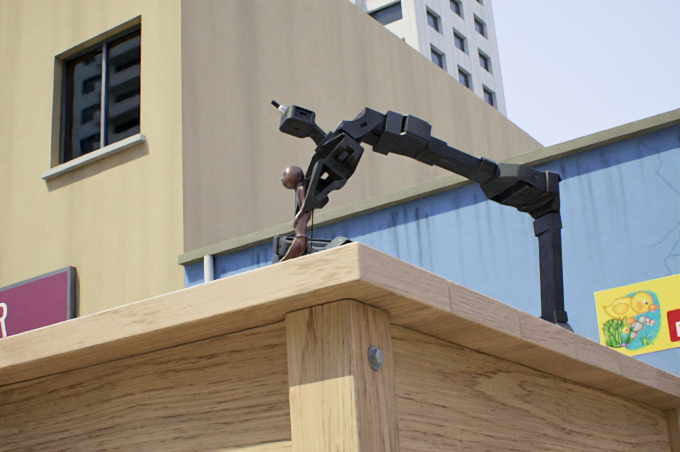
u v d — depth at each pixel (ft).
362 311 2.218
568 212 23.684
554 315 5.737
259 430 2.291
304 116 5.477
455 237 25.156
